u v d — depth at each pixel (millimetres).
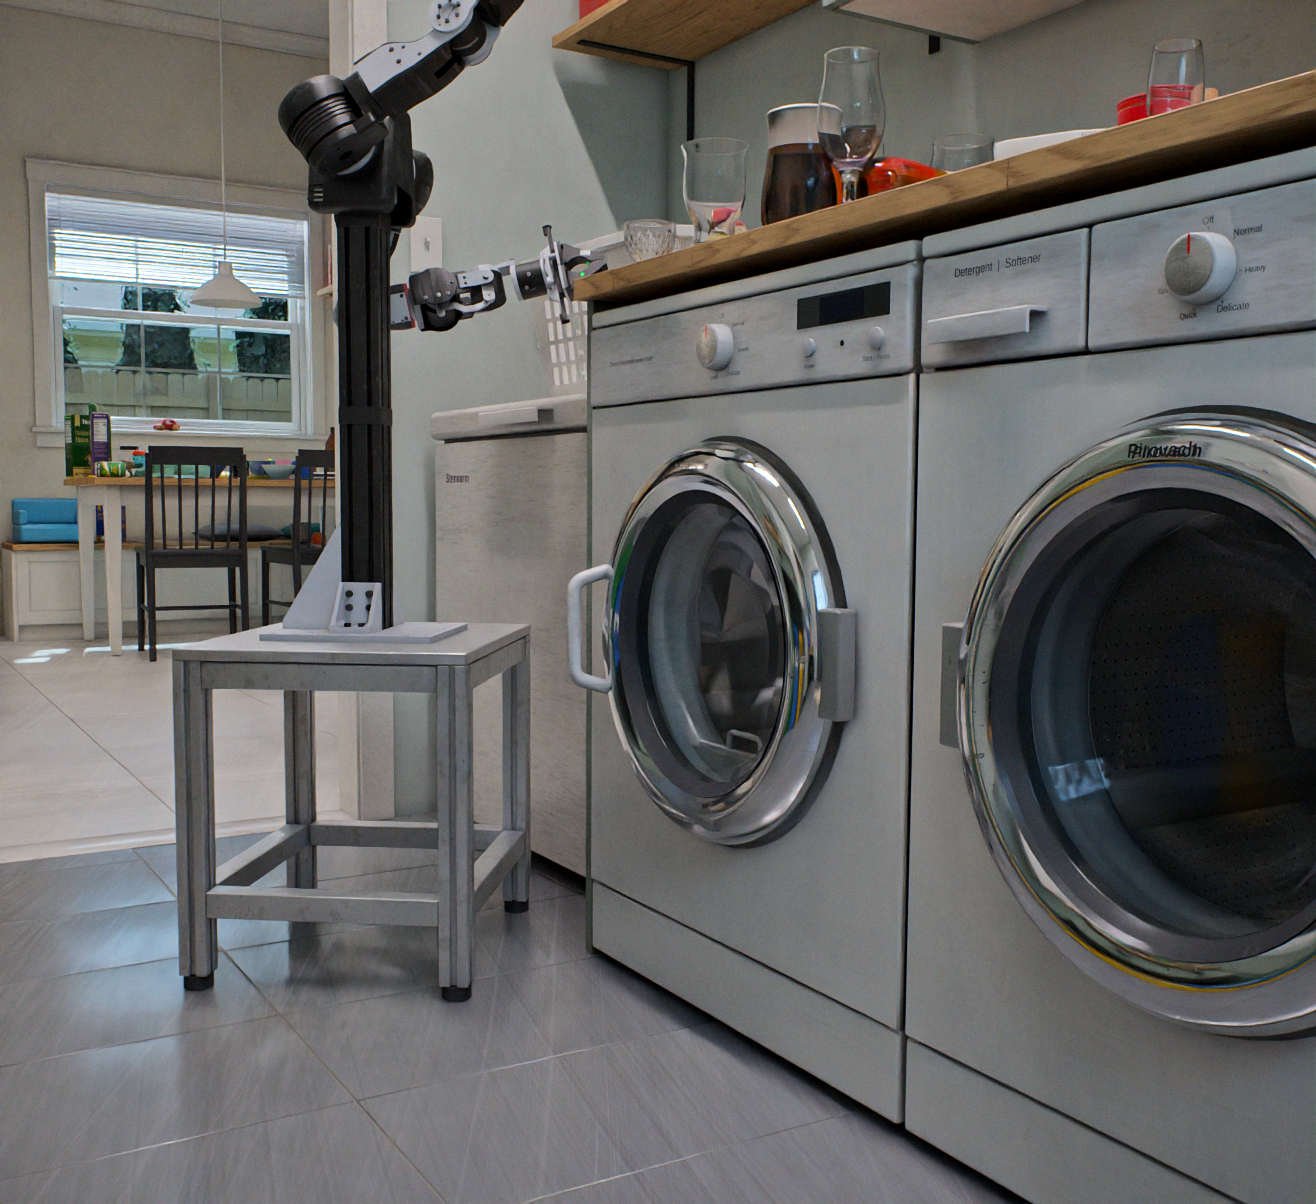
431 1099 1575
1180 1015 1108
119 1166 1413
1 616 6735
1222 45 1936
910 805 1459
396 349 2892
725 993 1760
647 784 1810
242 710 4425
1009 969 1328
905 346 1415
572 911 2296
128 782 3305
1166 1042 1174
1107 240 1190
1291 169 1042
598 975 1988
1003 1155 1347
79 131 6751
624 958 1983
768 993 1678
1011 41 2273
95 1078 1627
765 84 2857
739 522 1992
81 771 3431
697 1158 1438
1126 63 2077
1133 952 1147
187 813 1898
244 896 1897
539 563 2449
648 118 3155
